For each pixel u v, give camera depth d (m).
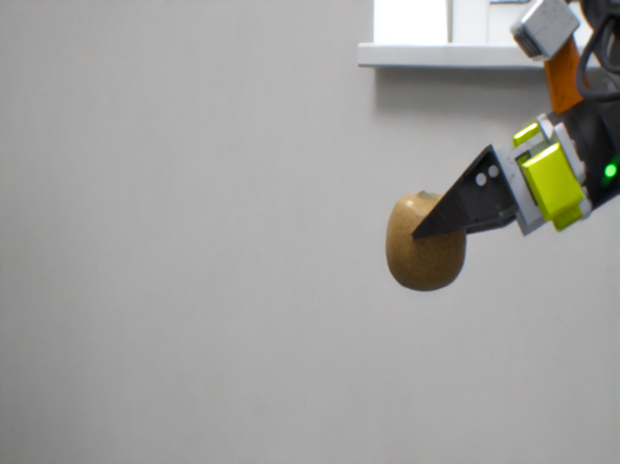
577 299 1.528
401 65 1.667
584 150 0.978
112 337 2.154
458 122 1.642
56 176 2.252
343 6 1.773
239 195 1.929
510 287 1.594
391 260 1.003
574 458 1.537
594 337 1.513
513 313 1.592
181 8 2.009
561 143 0.925
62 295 2.249
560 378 1.547
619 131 0.968
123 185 2.122
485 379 1.624
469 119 1.630
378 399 1.749
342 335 1.792
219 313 1.967
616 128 0.968
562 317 1.543
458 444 1.657
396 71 1.711
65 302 2.244
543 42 0.958
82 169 2.199
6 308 2.373
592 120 0.981
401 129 1.708
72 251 2.225
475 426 1.637
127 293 2.123
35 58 2.286
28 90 2.304
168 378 2.056
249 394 1.926
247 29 1.907
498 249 1.605
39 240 2.293
